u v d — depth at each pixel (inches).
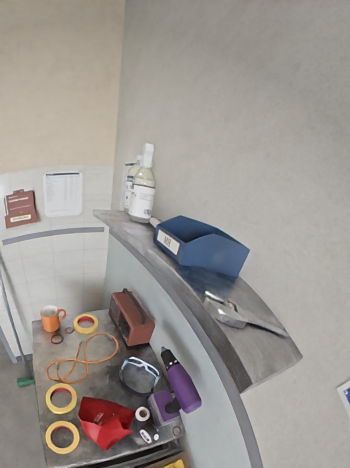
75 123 11.21
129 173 18.08
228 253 8.25
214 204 9.09
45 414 25.58
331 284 3.05
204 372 19.21
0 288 44.14
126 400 26.93
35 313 55.71
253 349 6.16
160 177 13.06
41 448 57.62
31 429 60.77
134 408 26.31
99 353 30.97
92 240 38.57
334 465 3.17
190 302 8.38
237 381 6.17
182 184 10.91
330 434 3.96
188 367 22.40
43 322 31.39
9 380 69.98
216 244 7.79
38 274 44.12
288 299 6.63
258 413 11.29
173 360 19.78
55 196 26.21
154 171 13.20
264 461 9.91
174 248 9.30
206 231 10.07
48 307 31.62
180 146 7.25
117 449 23.34
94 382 28.29
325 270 3.11
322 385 4.88
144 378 28.81
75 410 26.03
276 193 3.48
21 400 66.01
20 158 16.08
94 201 28.91
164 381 28.60
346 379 3.10
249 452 11.88
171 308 23.39
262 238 6.65
